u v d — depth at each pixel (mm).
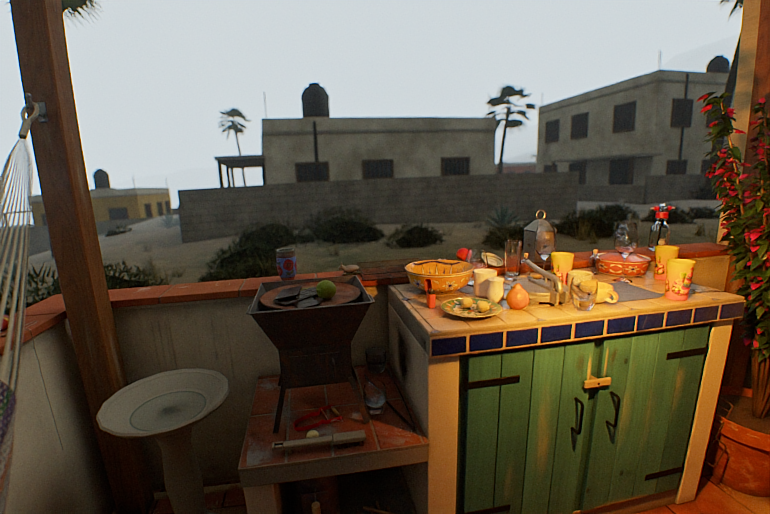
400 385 1512
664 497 1439
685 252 1823
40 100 1148
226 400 1640
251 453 1151
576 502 1372
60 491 1251
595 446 1297
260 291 1364
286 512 1419
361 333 1666
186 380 1404
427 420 1175
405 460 1169
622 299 1275
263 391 1507
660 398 1297
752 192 1221
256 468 1097
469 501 1263
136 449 1511
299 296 1264
